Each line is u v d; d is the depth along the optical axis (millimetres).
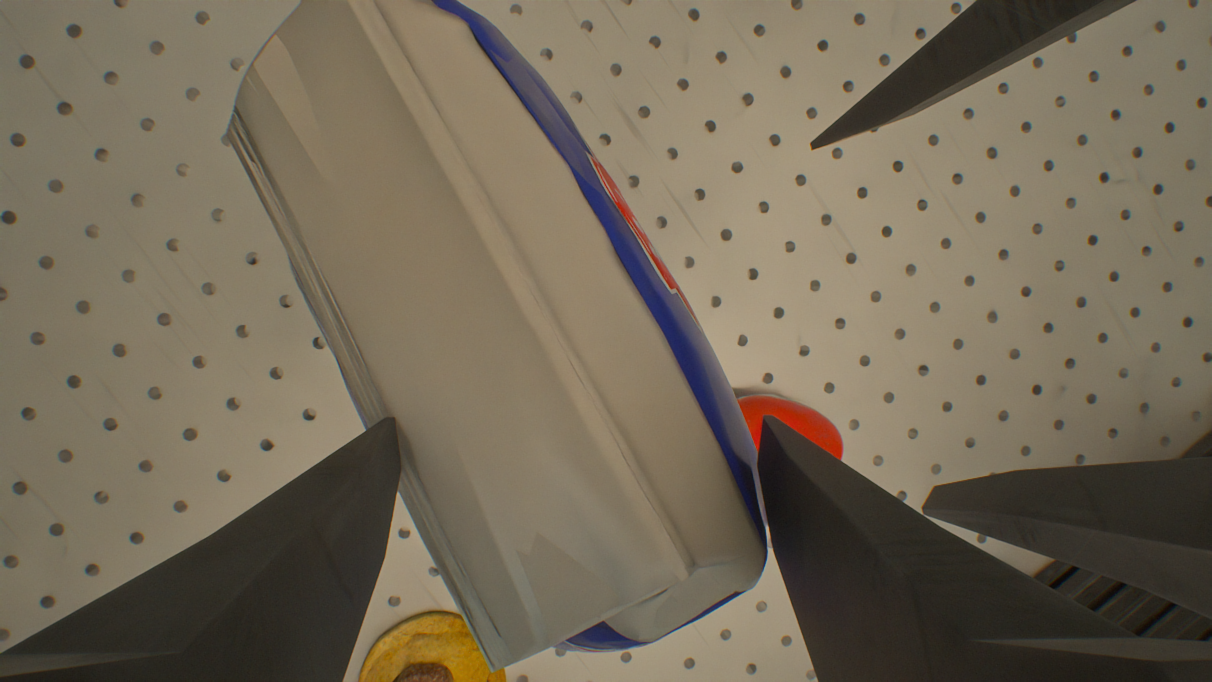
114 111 357
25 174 353
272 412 377
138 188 361
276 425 377
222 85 363
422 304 118
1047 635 72
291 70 130
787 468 110
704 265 404
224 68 363
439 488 119
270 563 83
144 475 370
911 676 81
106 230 360
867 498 97
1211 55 441
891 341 423
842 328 419
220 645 75
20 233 354
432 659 381
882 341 423
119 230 361
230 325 371
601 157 392
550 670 407
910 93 129
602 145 404
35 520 364
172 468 372
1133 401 449
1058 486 147
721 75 399
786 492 111
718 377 133
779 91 404
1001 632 72
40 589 366
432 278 117
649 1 390
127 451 368
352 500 103
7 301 356
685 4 393
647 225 398
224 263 369
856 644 93
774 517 117
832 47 406
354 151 124
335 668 101
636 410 111
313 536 93
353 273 126
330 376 380
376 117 122
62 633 71
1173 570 124
